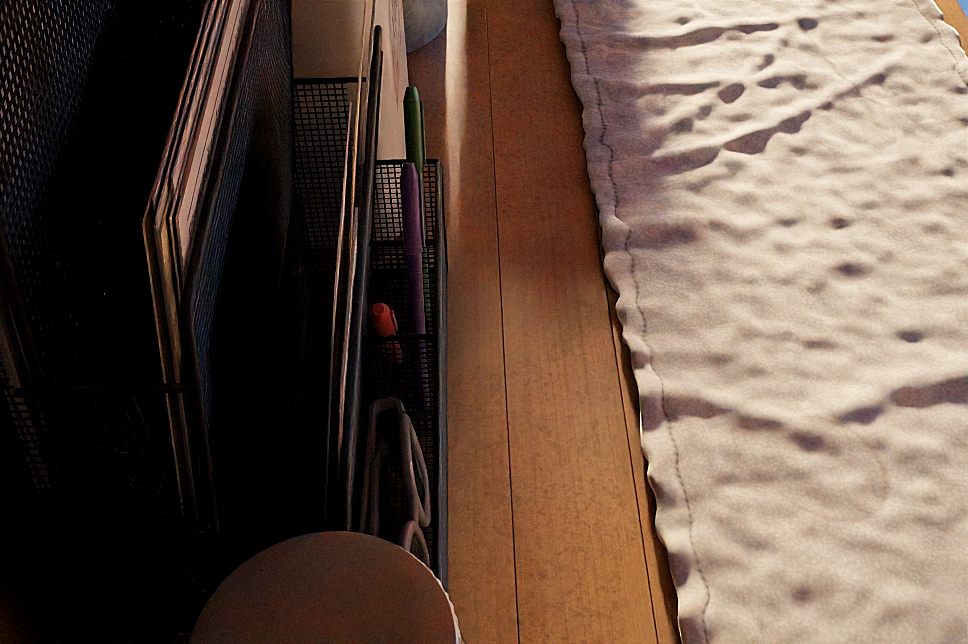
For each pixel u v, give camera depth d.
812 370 0.655
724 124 0.824
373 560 0.366
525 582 0.565
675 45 0.898
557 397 0.650
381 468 0.603
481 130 0.832
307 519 0.594
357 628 0.349
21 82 0.310
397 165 0.709
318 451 0.612
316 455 0.611
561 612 0.553
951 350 0.663
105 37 0.399
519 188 0.784
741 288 0.703
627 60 0.882
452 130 0.832
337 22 0.613
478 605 0.556
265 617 0.353
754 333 0.676
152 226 0.322
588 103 0.834
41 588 0.436
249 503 0.506
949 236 0.733
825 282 0.705
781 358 0.662
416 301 0.605
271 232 0.547
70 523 0.492
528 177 0.792
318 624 0.351
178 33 0.534
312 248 0.740
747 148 0.804
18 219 0.321
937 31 0.901
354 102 0.653
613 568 0.570
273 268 0.569
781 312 0.687
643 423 0.625
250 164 0.450
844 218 0.746
